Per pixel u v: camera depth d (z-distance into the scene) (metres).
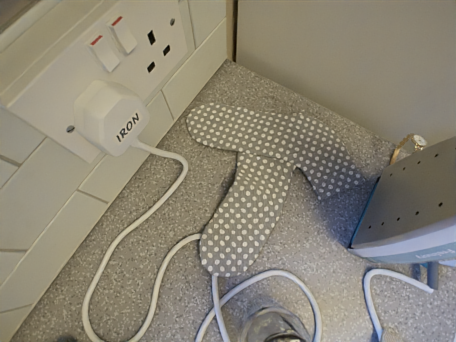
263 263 0.306
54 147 0.200
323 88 0.381
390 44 0.268
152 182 0.339
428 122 0.324
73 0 0.145
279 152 0.338
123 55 0.171
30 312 0.283
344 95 0.369
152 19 0.177
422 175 0.219
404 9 0.232
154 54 0.199
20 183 0.187
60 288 0.292
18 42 0.133
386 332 0.272
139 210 0.326
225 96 0.386
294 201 0.332
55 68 0.132
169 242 0.313
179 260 0.306
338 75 0.345
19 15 0.132
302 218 0.325
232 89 0.390
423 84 0.285
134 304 0.289
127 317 0.284
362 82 0.332
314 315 0.287
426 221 0.180
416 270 0.304
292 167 0.342
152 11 0.172
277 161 0.344
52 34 0.135
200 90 0.389
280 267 0.304
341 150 0.350
